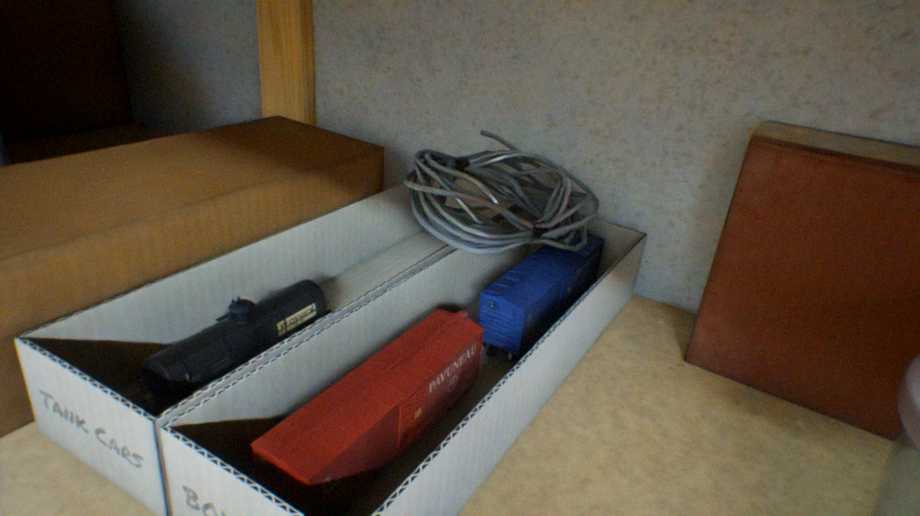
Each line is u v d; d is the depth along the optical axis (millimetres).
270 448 266
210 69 757
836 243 369
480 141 591
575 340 404
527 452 352
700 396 414
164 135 795
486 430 305
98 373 349
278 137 513
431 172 437
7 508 295
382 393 304
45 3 704
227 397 288
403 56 605
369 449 291
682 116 487
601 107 518
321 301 406
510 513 313
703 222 506
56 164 413
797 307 393
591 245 488
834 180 359
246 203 411
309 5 637
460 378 359
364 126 661
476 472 312
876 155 361
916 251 351
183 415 269
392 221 555
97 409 287
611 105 513
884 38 408
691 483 344
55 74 729
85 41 745
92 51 754
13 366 322
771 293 398
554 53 524
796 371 407
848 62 421
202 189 400
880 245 358
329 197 479
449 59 579
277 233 437
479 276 487
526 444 357
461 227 416
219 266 399
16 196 364
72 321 327
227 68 741
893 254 357
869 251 362
